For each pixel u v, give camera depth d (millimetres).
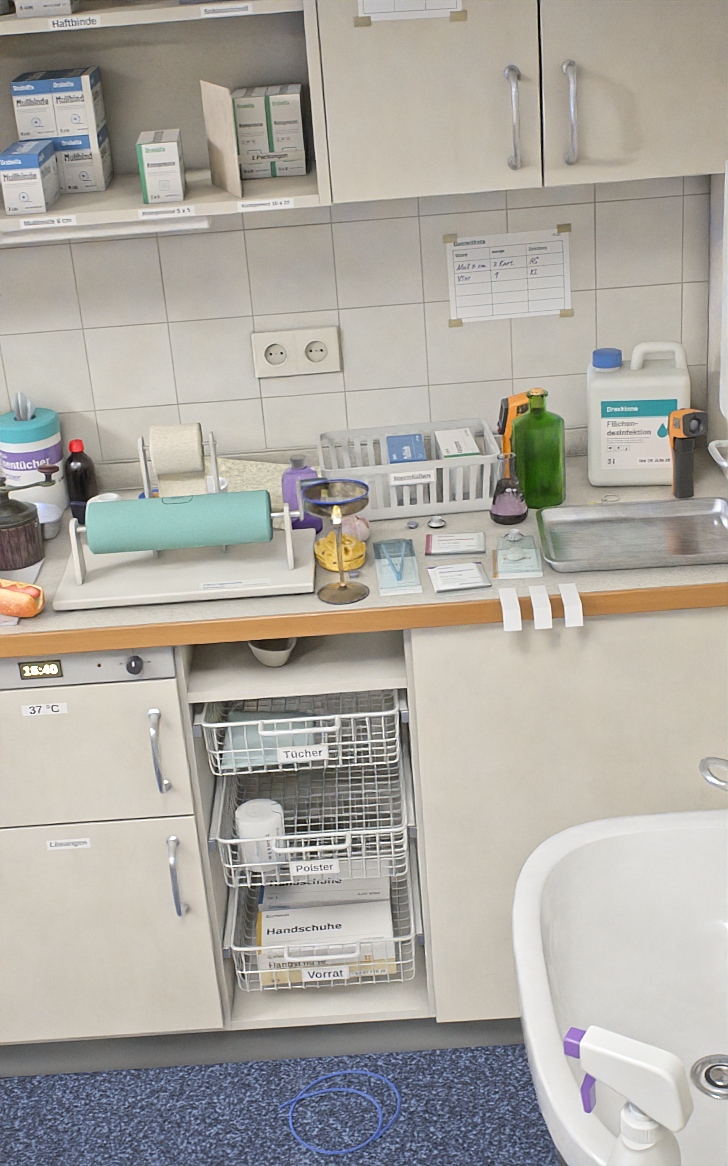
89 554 2551
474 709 2431
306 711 3077
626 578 2364
